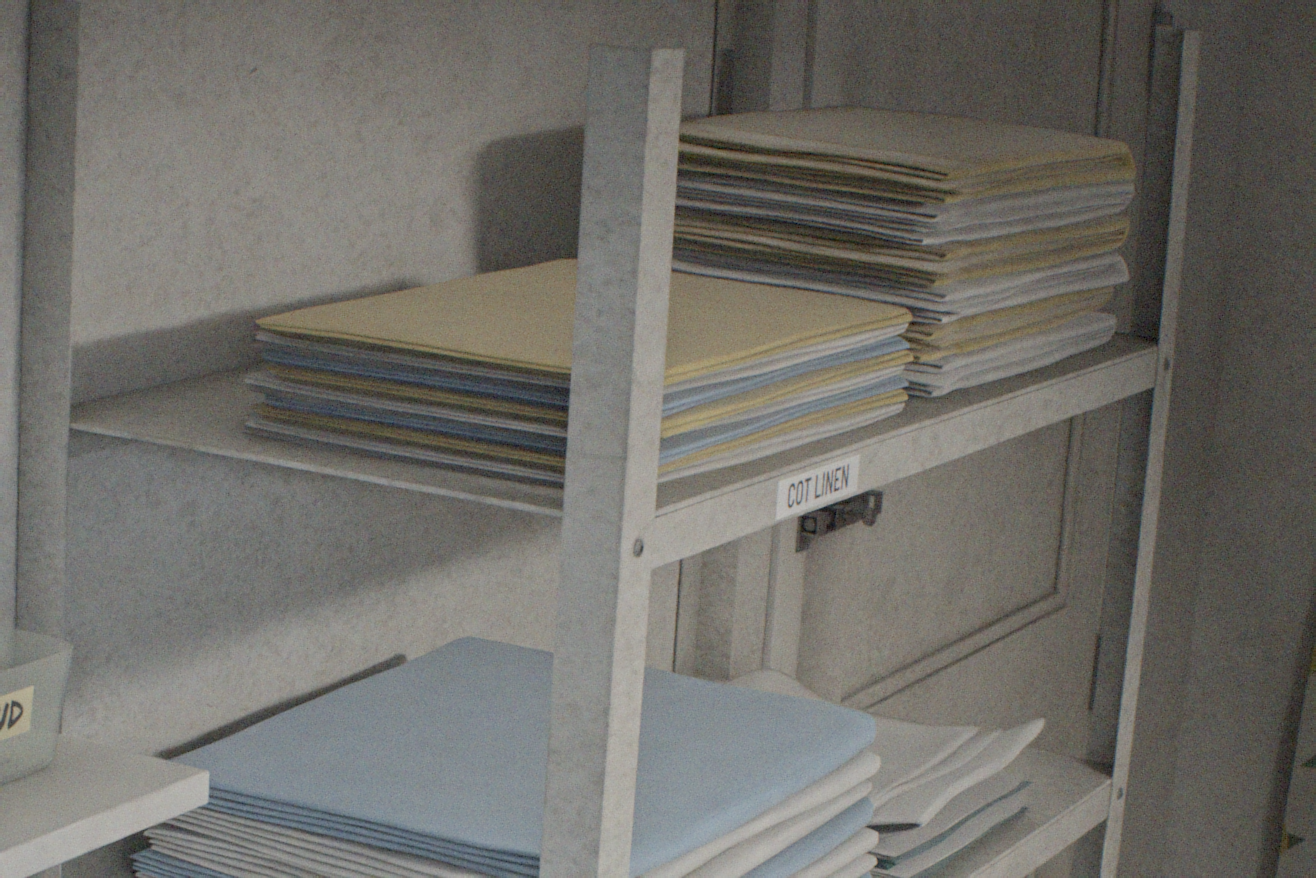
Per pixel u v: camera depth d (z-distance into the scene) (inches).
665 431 62.47
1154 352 86.71
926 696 118.82
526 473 63.50
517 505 61.82
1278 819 148.04
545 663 80.58
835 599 109.15
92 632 72.59
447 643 82.77
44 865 58.30
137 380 71.80
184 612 75.57
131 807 60.28
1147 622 141.40
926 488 115.64
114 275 70.12
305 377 65.96
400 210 79.62
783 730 75.71
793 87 97.60
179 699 76.23
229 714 78.25
